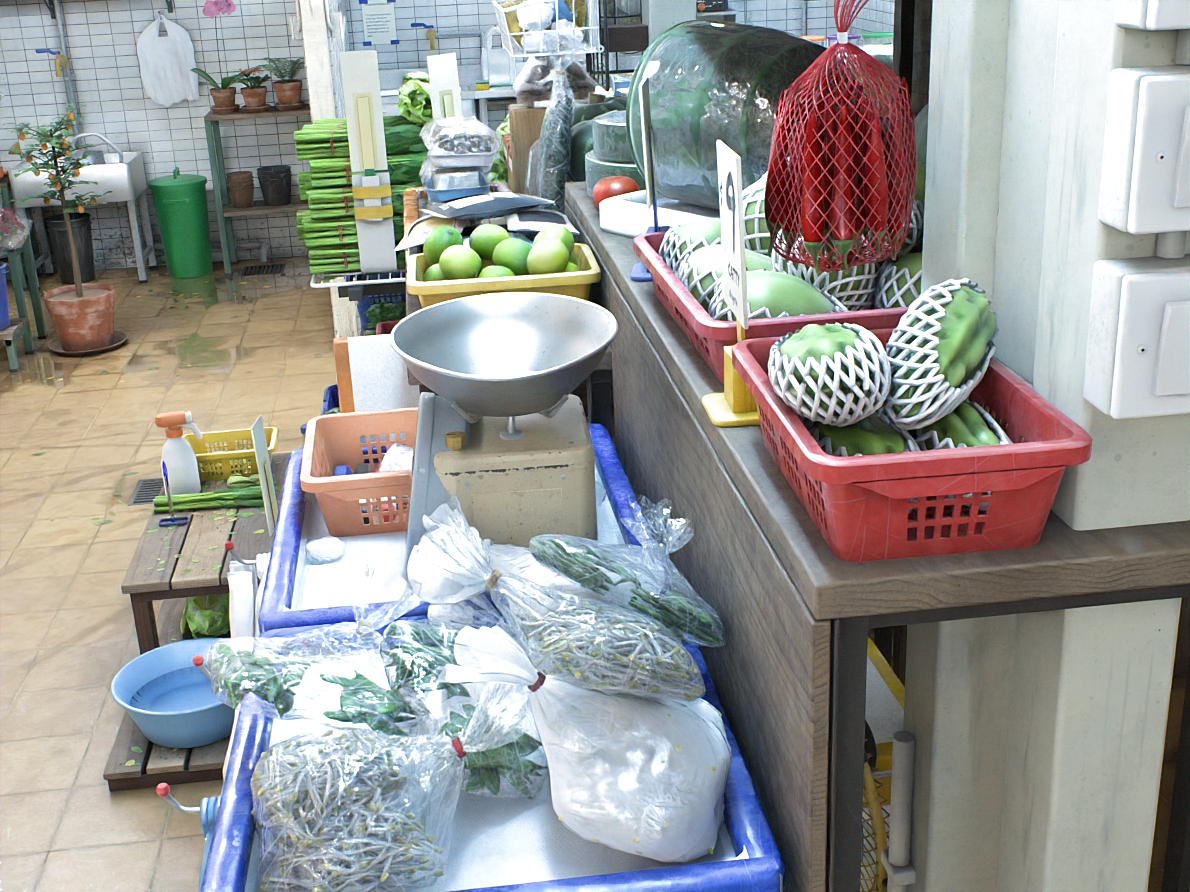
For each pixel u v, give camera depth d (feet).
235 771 3.489
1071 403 2.927
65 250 21.646
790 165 3.606
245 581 5.401
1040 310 3.038
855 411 2.841
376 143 8.806
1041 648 3.182
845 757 3.035
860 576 2.807
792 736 3.064
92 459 14.575
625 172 6.374
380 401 7.824
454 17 22.086
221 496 10.787
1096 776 3.189
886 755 6.569
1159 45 2.626
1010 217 3.377
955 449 2.755
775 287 3.930
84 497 13.603
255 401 16.121
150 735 9.066
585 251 5.947
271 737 3.755
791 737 3.075
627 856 3.244
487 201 6.409
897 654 8.460
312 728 3.817
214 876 3.107
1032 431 2.985
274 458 11.767
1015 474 2.757
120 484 13.883
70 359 18.031
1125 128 2.581
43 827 8.603
